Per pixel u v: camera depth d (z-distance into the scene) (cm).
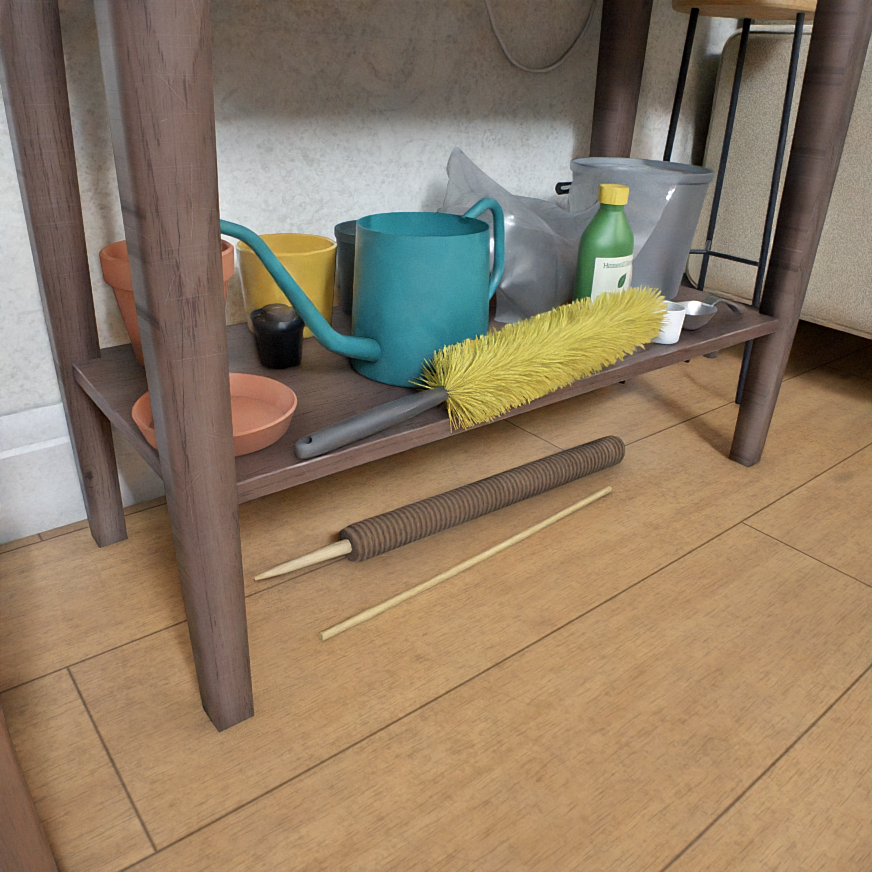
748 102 122.0
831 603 77.8
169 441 48.5
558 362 67.9
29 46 59.9
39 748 57.3
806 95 85.5
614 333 71.4
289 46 83.2
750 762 58.9
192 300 44.6
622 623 74.1
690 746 60.3
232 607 55.7
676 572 82.1
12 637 68.5
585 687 66.1
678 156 134.6
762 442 105.3
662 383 133.5
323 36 85.2
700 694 65.6
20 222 72.9
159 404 48.1
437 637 71.4
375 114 93.3
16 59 59.7
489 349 63.2
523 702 64.2
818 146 86.1
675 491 98.5
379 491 95.7
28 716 60.2
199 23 38.7
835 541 88.7
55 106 62.9
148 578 77.6
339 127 90.9
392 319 67.5
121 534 83.2
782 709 64.1
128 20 36.5
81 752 57.3
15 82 60.3
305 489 95.4
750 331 92.2
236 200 86.3
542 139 112.4
